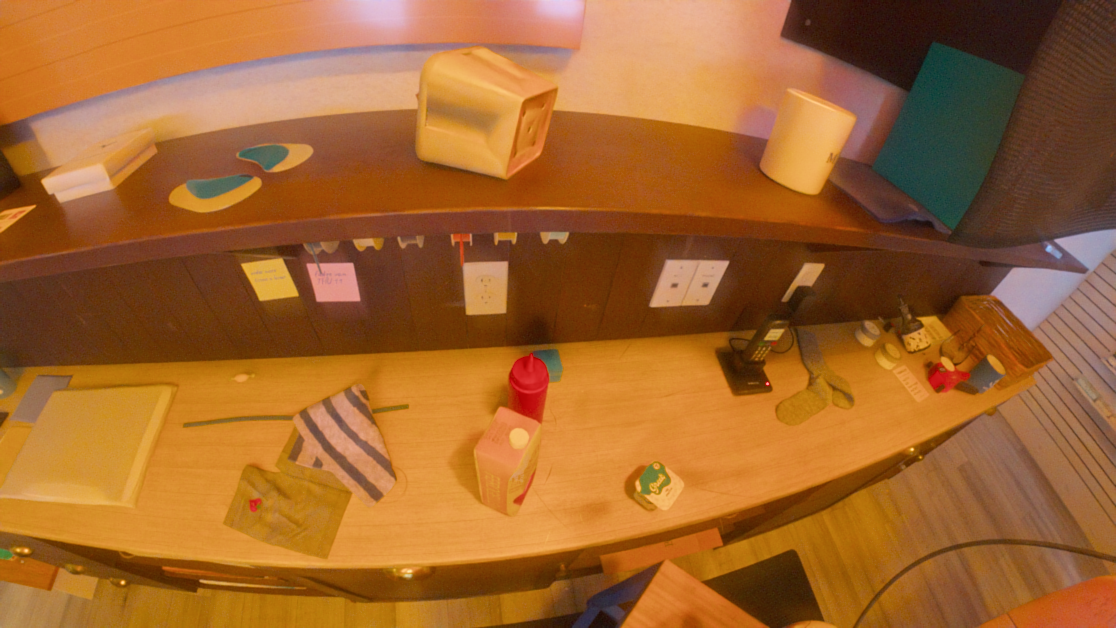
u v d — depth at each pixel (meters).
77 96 0.249
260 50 0.298
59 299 0.439
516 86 0.244
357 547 0.466
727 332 0.854
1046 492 1.429
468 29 0.338
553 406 0.674
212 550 0.412
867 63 0.413
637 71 0.424
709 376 0.756
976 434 1.757
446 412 0.641
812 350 0.828
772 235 0.313
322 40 0.311
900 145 0.474
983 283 0.975
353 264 0.555
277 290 0.555
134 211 0.227
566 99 0.441
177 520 0.425
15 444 0.402
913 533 1.324
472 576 0.743
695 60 0.419
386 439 0.591
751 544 1.322
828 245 0.631
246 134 0.346
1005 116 0.301
